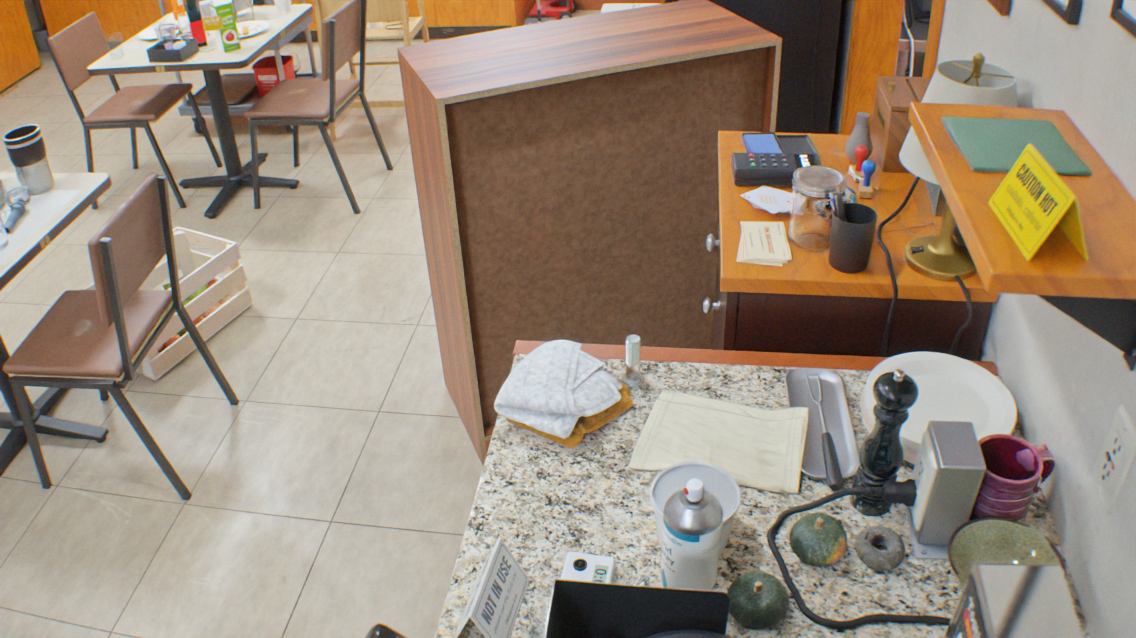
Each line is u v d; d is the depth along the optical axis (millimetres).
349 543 2345
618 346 1508
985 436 1136
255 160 3798
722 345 1585
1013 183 908
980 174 1002
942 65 1331
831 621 1028
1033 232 850
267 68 4486
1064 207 814
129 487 2535
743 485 1230
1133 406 933
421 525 2390
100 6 5867
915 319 1468
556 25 2343
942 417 1266
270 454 2639
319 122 3634
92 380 2273
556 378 1345
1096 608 976
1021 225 873
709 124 2296
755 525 1173
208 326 3114
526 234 2267
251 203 3994
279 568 2278
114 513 2448
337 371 2958
